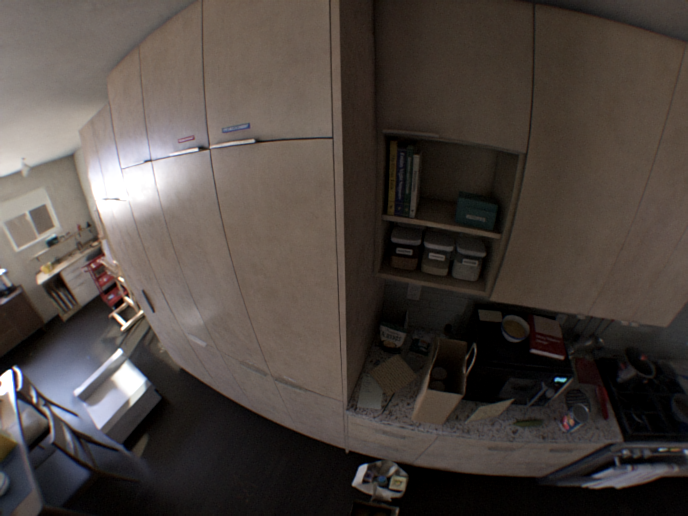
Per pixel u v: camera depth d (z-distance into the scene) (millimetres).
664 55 203
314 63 393
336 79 400
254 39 390
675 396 508
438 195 1011
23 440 512
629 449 488
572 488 830
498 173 805
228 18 370
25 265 1836
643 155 352
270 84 442
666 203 360
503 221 716
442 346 982
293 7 331
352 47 410
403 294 1335
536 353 804
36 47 227
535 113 473
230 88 472
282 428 1635
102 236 2088
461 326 1299
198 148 593
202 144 582
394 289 1338
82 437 867
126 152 736
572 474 725
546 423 738
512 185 635
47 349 1764
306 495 1160
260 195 598
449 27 440
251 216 643
